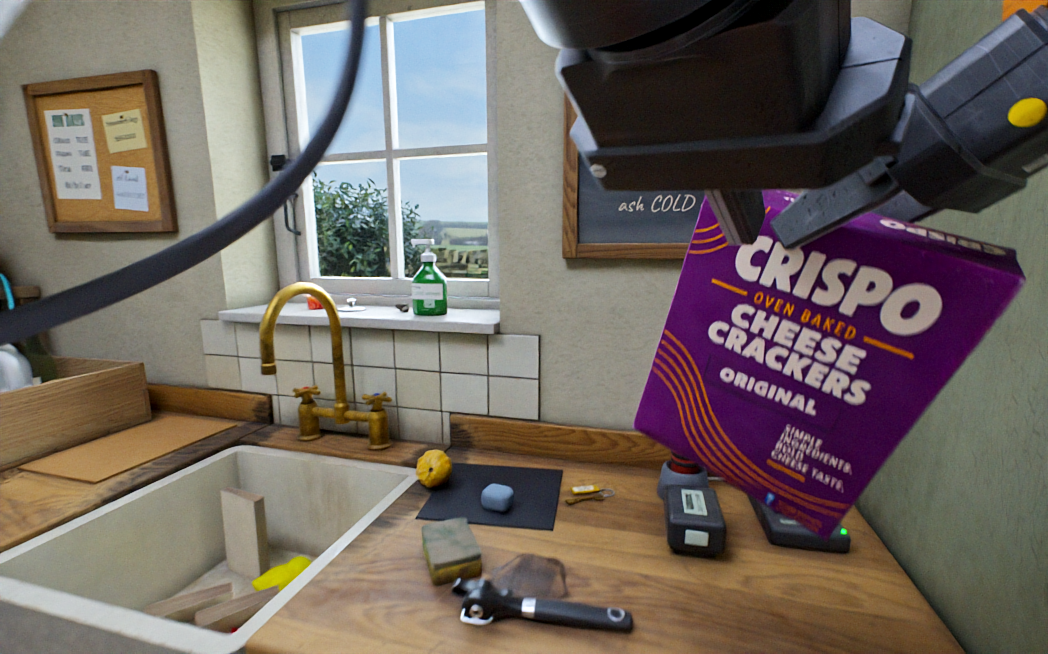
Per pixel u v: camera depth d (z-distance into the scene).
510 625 0.543
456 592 0.574
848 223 0.277
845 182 0.249
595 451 0.948
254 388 1.175
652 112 0.172
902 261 0.257
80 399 1.045
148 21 1.086
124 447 1.018
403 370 1.050
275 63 1.205
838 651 0.508
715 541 0.641
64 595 0.612
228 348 1.177
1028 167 0.237
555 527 0.734
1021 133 0.203
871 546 0.685
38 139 1.215
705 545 0.641
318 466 0.991
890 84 0.144
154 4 1.073
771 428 0.335
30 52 1.196
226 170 1.146
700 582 0.611
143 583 0.863
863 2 0.727
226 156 1.144
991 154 0.211
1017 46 0.200
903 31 0.720
